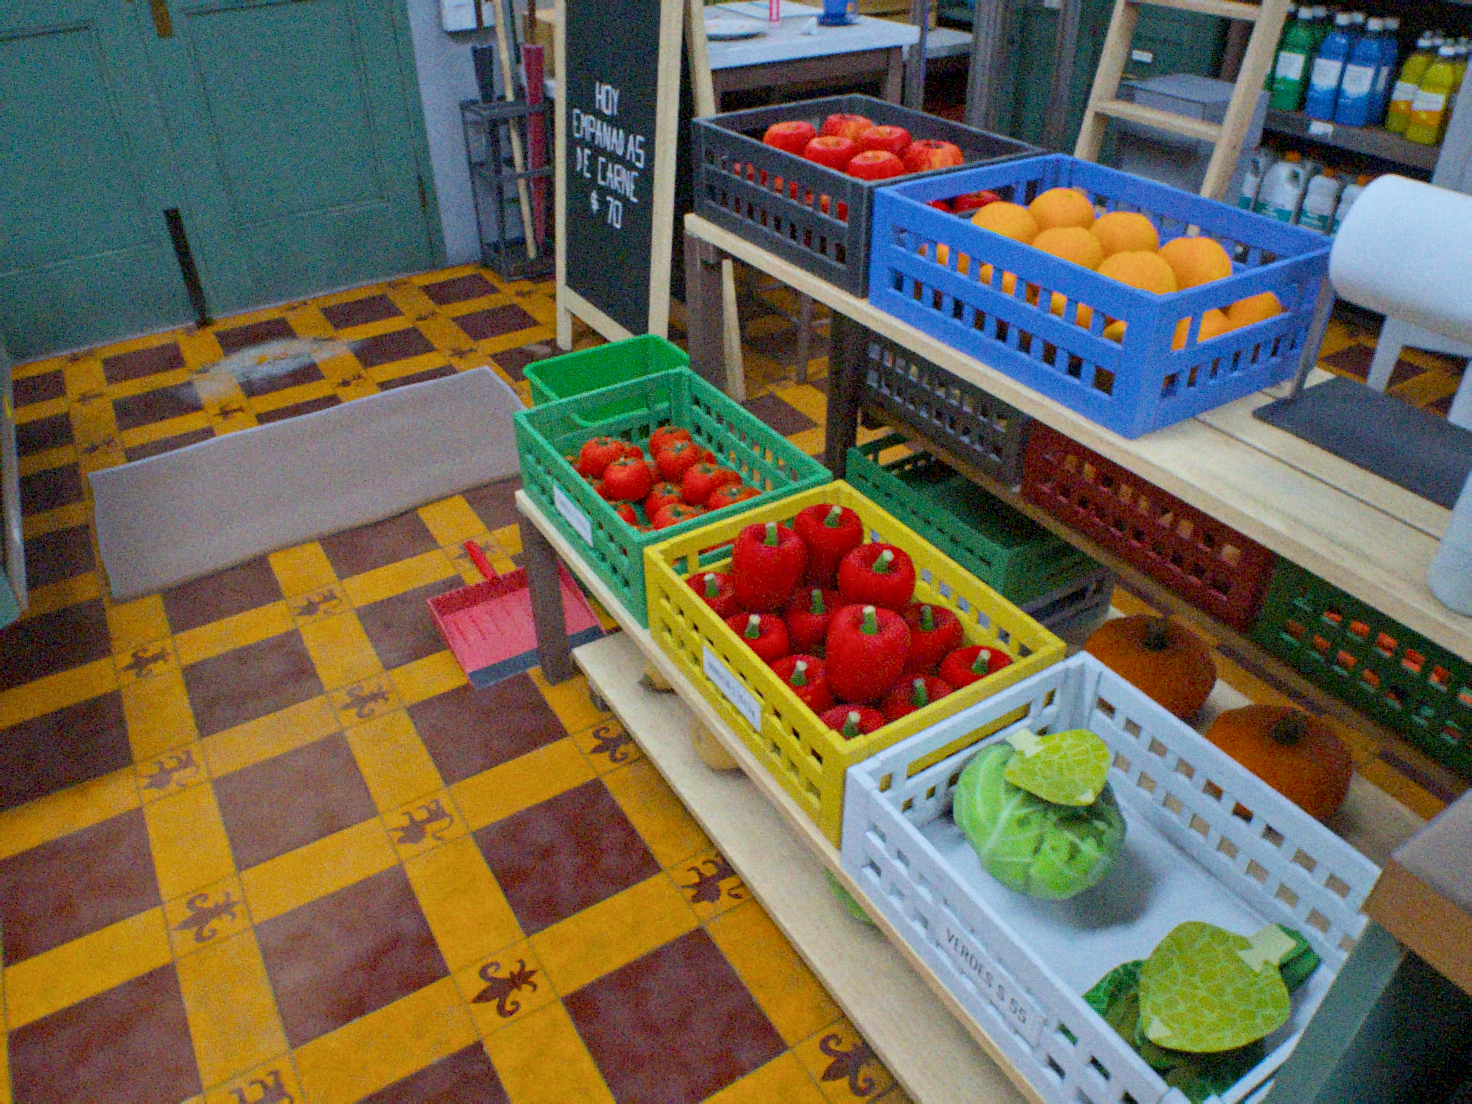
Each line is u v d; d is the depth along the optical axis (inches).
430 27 115.49
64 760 62.21
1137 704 38.36
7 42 96.16
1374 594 29.47
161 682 67.92
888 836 34.60
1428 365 104.00
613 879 54.88
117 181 107.09
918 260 42.56
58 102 100.84
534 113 117.24
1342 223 32.46
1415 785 58.78
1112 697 39.40
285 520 83.04
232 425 97.13
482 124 119.50
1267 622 47.46
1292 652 46.77
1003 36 126.65
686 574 48.59
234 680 68.02
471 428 95.17
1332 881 50.87
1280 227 39.55
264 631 72.13
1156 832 39.19
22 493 87.93
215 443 93.58
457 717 64.98
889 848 34.98
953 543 63.15
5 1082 45.62
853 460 69.09
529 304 119.68
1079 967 34.64
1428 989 19.54
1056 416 38.20
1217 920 35.95
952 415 62.23
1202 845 37.67
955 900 32.14
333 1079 46.01
